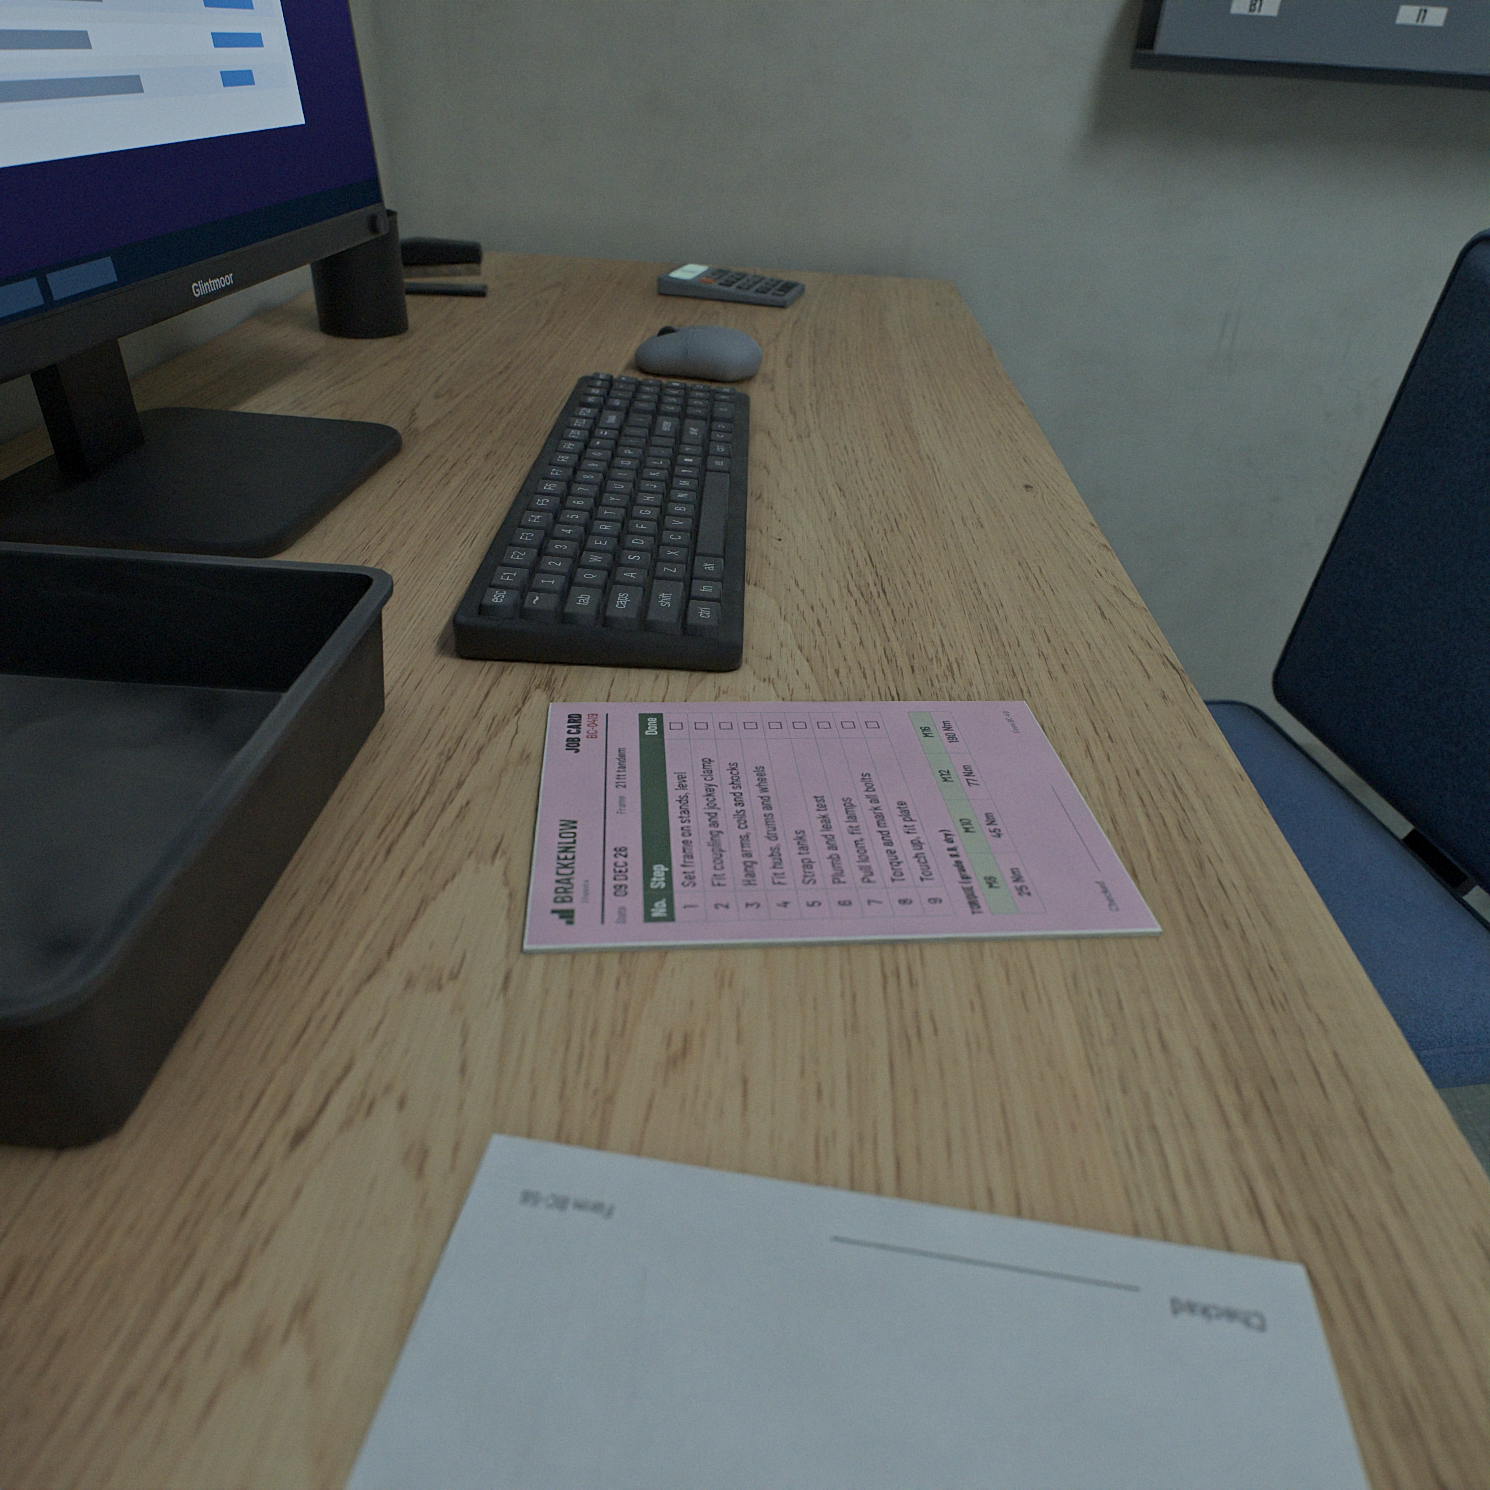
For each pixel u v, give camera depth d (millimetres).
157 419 748
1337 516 1595
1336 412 1516
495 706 482
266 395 847
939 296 1323
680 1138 299
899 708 493
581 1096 309
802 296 1279
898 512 707
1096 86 1322
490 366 952
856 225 1415
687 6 1296
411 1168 287
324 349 970
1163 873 408
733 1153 296
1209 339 1472
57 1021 259
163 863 292
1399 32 1196
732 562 593
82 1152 286
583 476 662
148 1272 260
